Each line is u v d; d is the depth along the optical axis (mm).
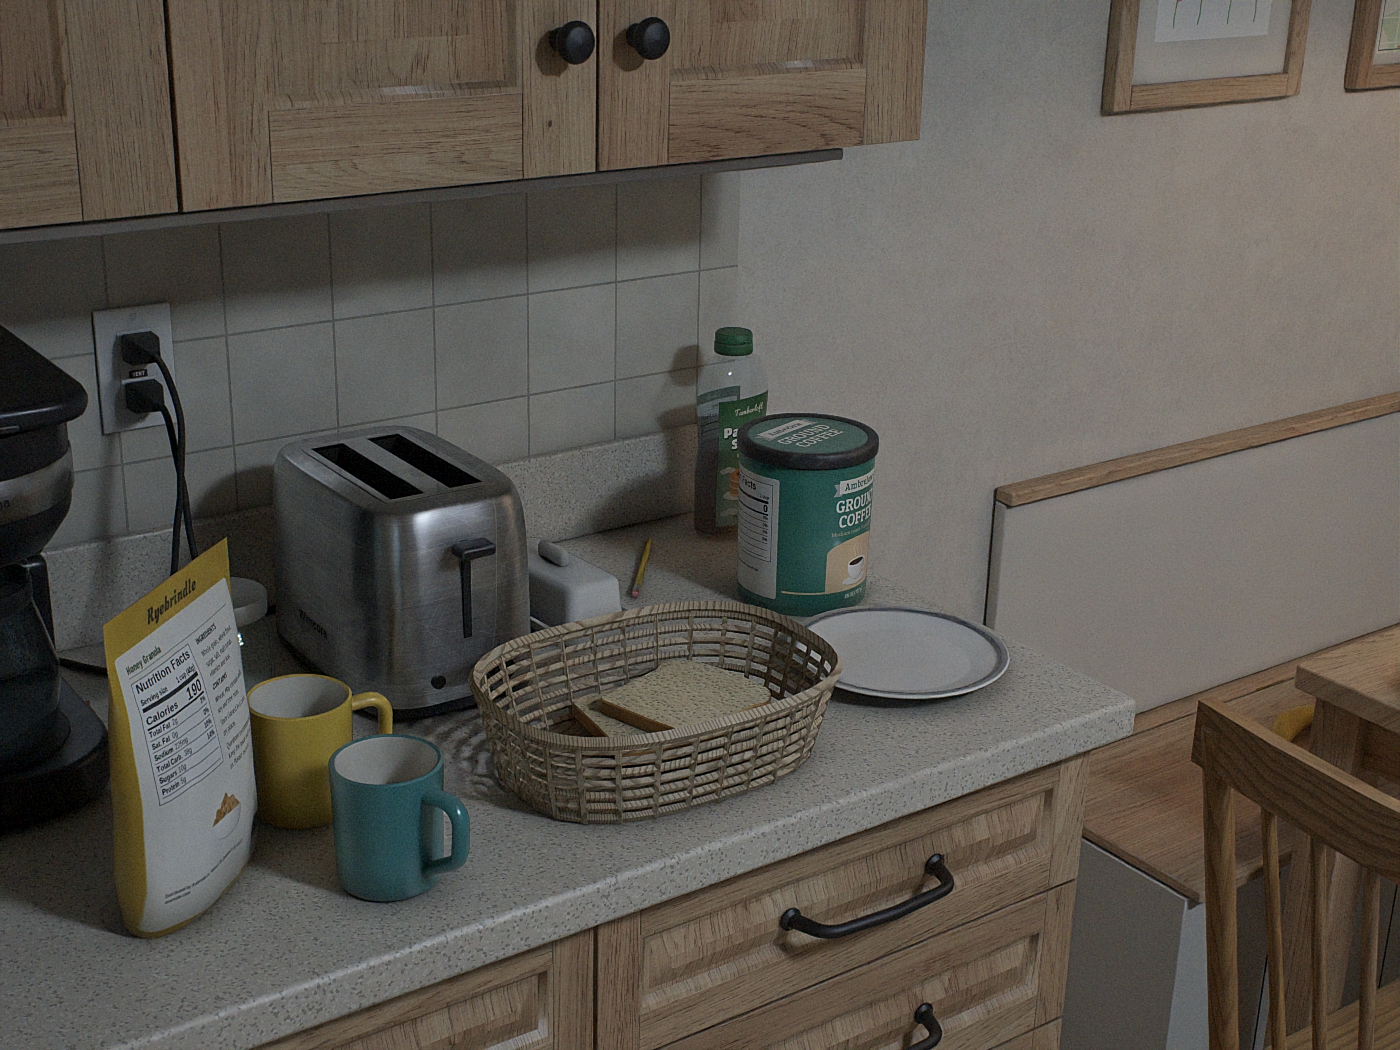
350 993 1287
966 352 2342
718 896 1510
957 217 2265
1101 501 2541
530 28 1501
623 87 1567
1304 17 2488
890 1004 1688
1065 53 2288
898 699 1693
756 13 1624
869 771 1563
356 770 1390
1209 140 2486
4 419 1329
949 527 2419
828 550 1838
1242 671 2852
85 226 1384
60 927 1320
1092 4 2289
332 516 1612
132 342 1675
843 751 1596
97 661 1730
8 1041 1197
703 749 1462
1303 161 2612
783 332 2161
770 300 2136
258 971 1275
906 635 1807
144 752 1259
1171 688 2760
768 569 1854
